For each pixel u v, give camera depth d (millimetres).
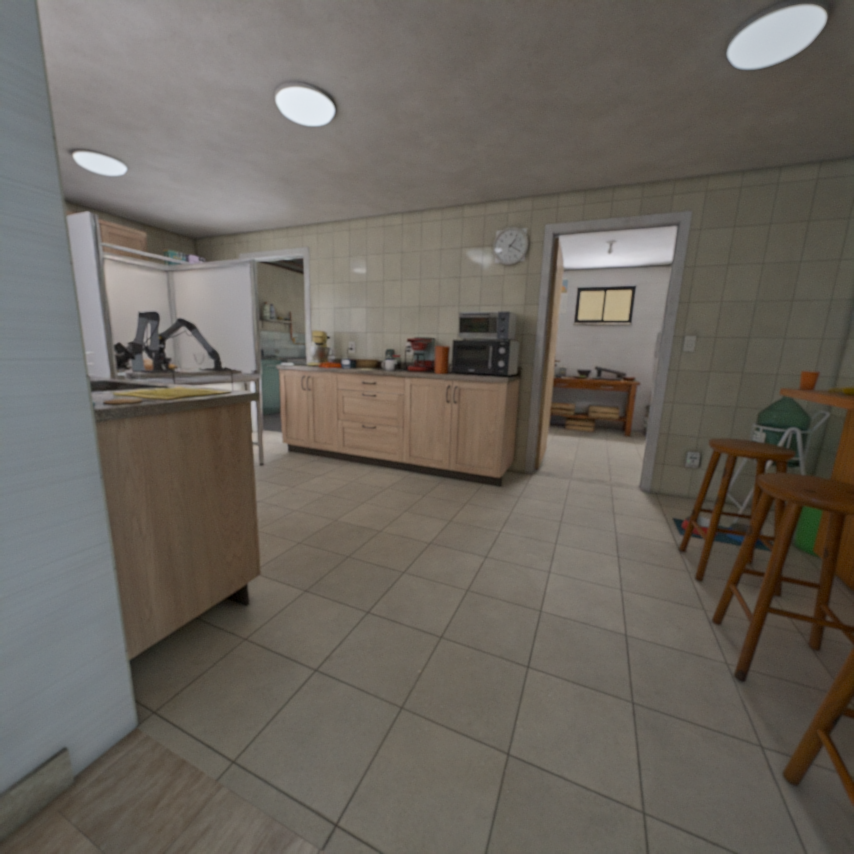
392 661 1358
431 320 3662
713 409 2885
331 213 3678
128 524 1160
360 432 3565
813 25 1400
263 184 3065
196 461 1342
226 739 1070
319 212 3661
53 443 859
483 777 995
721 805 948
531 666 1356
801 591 1851
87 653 965
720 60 1644
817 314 2566
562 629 1544
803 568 2059
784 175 2517
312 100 1924
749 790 983
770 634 1552
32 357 812
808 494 1203
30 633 857
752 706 1224
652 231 3896
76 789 938
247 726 1109
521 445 3515
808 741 957
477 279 3425
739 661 1321
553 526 2471
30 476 829
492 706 1197
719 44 1560
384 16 1482
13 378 789
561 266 3774
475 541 2242
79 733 967
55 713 916
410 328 3763
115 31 1592
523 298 3296
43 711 894
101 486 954
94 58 1749
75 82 1916
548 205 3101
